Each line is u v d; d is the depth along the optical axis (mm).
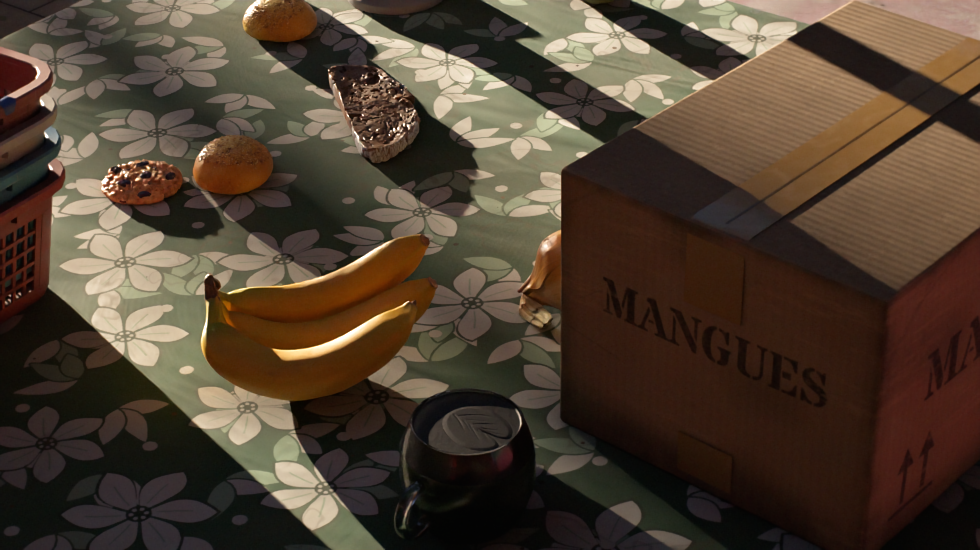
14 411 1652
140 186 1936
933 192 1447
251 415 1634
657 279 1475
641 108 2047
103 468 1582
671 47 2161
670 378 1503
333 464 1576
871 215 1424
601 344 1543
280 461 1582
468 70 2135
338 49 2191
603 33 2195
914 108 1553
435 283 1658
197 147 2019
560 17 2234
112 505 1543
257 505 1536
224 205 1920
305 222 1887
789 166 1486
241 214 1905
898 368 1372
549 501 1524
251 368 1598
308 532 1507
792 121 1546
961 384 1454
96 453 1599
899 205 1434
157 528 1518
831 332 1377
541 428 1603
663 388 1512
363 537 1499
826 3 2243
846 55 1637
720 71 2109
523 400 1635
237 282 1805
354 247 1846
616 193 1470
